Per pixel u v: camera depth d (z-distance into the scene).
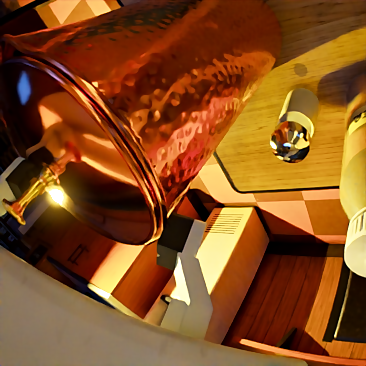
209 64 0.107
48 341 0.054
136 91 0.078
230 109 0.128
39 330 0.056
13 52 0.085
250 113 0.283
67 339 0.056
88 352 0.055
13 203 0.091
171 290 1.352
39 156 0.099
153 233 0.103
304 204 1.340
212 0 0.133
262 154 0.314
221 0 0.138
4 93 0.087
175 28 0.100
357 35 0.160
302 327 1.120
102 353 0.055
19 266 0.068
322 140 0.255
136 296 1.362
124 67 0.078
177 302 0.076
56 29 0.083
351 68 0.185
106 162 0.080
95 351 0.055
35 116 0.081
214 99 0.110
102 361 0.054
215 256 1.395
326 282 1.247
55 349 0.053
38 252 2.287
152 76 0.084
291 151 0.186
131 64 0.080
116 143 0.072
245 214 1.535
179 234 0.095
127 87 0.077
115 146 0.074
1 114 0.107
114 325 0.062
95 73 0.072
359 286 0.437
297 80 0.226
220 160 0.359
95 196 0.097
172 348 0.059
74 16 1.187
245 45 0.135
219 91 0.113
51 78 0.067
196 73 0.100
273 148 0.197
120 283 1.303
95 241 1.781
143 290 1.401
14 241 4.989
